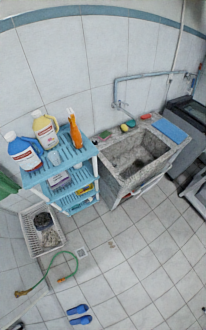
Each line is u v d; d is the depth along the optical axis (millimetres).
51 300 815
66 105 645
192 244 892
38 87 495
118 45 461
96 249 1111
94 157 643
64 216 1380
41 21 272
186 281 684
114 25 365
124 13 319
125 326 558
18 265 790
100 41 421
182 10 300
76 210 1308
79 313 680
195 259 787
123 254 1031
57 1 227
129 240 1105
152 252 975
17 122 578
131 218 1240
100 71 559
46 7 235
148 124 950
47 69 447
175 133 822
